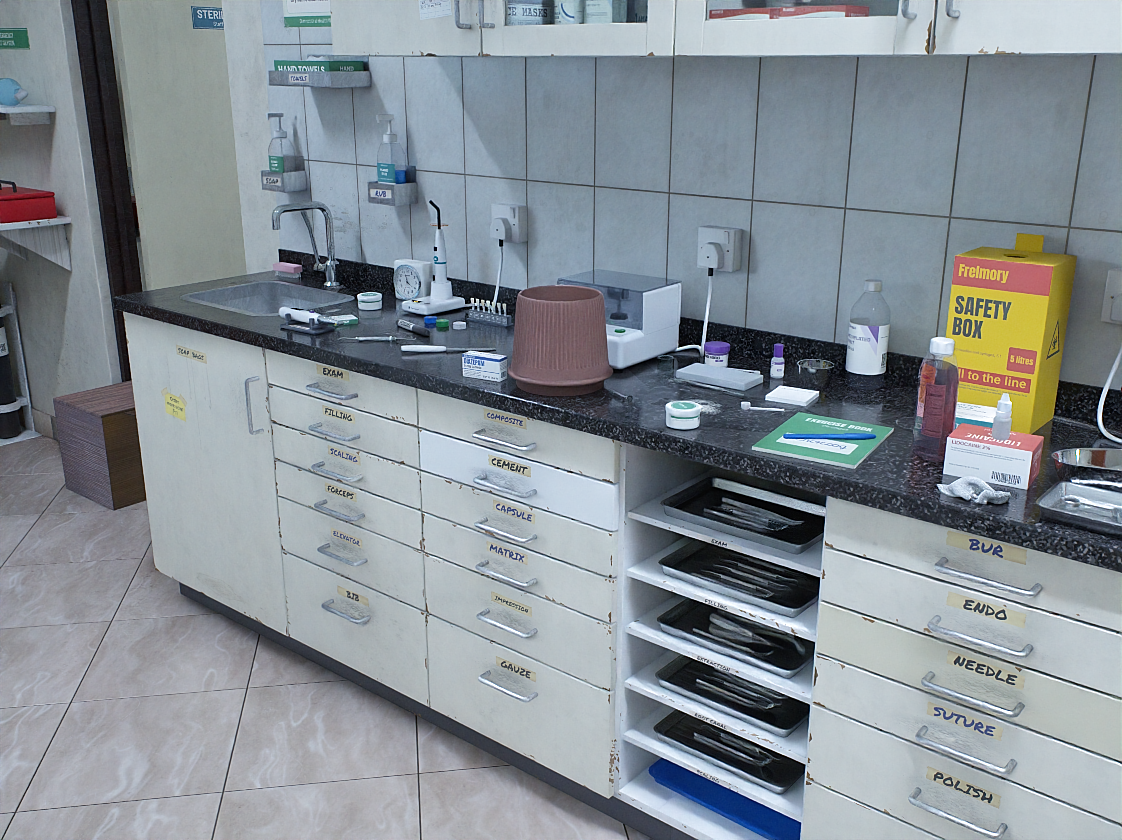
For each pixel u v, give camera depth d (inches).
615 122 93.31
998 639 61.09
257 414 102.11
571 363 78.72
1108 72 69.07
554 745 86.78
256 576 109.01
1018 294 69.65
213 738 98.80
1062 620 58.56
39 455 168.96
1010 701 61.53
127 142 188.58
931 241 78.58
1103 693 58.29
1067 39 58.96
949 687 63.69
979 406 71.50
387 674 98.88
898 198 79.36
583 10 83.14
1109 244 71.33
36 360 173.97
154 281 159.38
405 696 102.51
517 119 100.03
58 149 153.89
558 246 100.53
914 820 67.36
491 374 83.22
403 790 91.78
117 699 104.83
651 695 80.35
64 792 91.69
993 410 70.68
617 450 75.82
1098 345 73.20
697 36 72.76
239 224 169.31
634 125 92.17
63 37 146.02
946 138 76.23
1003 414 62.94
